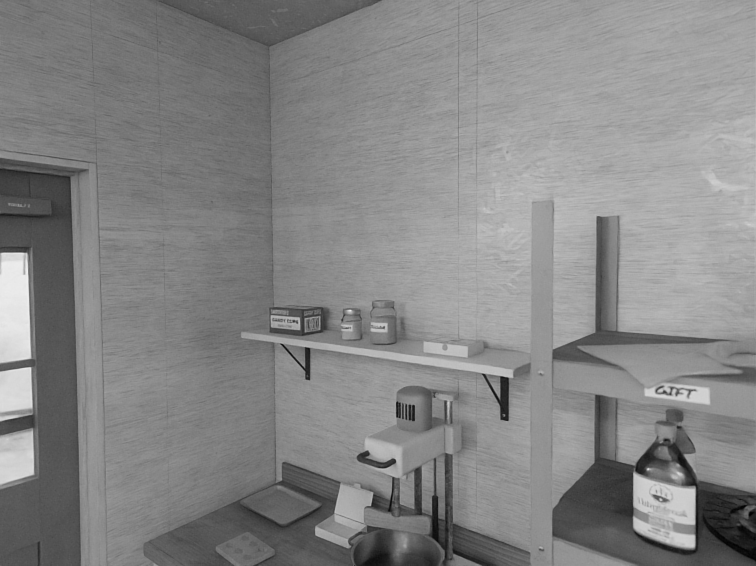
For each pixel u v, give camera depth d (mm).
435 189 1559
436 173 1555
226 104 1867
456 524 1558
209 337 1831
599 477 1154
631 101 1213
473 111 1470
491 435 1473
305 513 1731
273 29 1865
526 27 1365
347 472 1835
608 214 1253
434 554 1332
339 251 1819
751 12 1070
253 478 1999
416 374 1629
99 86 1525
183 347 1752
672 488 862
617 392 838
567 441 1337
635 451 1236
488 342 1467
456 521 1557
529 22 1359
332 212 1833
